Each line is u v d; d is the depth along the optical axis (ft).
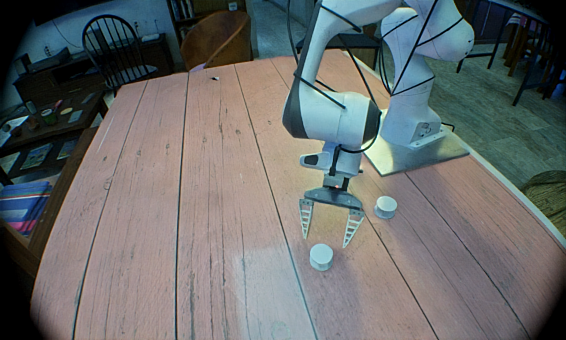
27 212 3.269
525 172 5.555
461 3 10.749
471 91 8.522
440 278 1.709
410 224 2.055
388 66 10.274
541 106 7.727
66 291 1.736
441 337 1.434
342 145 1.767
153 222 2.207
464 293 1.614
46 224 2.668
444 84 8.950
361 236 2.003
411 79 2.293
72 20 8.685
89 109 5.829
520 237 1.871
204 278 1.817
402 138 2.676
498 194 2.211
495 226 1.971
